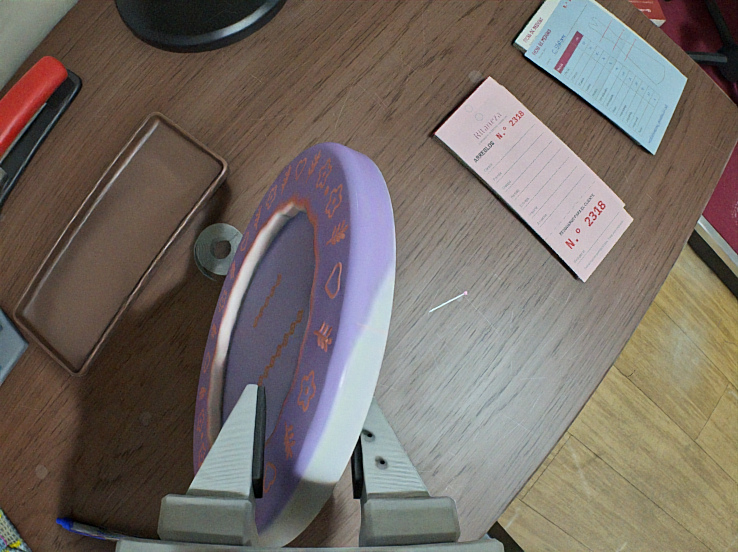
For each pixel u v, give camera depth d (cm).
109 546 40.7
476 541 10.4
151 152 42.7
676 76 46.0
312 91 44.2
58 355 40.5
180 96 43.5
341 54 44.6
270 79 44.1
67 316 41.4
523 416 43.7
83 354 41.4
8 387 40.9
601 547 119.7
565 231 43.7
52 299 41.4
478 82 45.2
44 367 41.3
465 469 43.2
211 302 42.7
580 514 119.9
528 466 43.5
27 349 41.3
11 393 40.9
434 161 44.5
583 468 120.6
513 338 44.1
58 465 40.8
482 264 44.3
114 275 41.9
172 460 41.6
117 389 41.7
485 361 43.8
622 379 122.5
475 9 45.7
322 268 15.3
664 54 47.0
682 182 46.1
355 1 45.0
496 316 44.1
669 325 124.2
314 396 13.4
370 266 13.8
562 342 44.3
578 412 44.1
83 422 41.3
